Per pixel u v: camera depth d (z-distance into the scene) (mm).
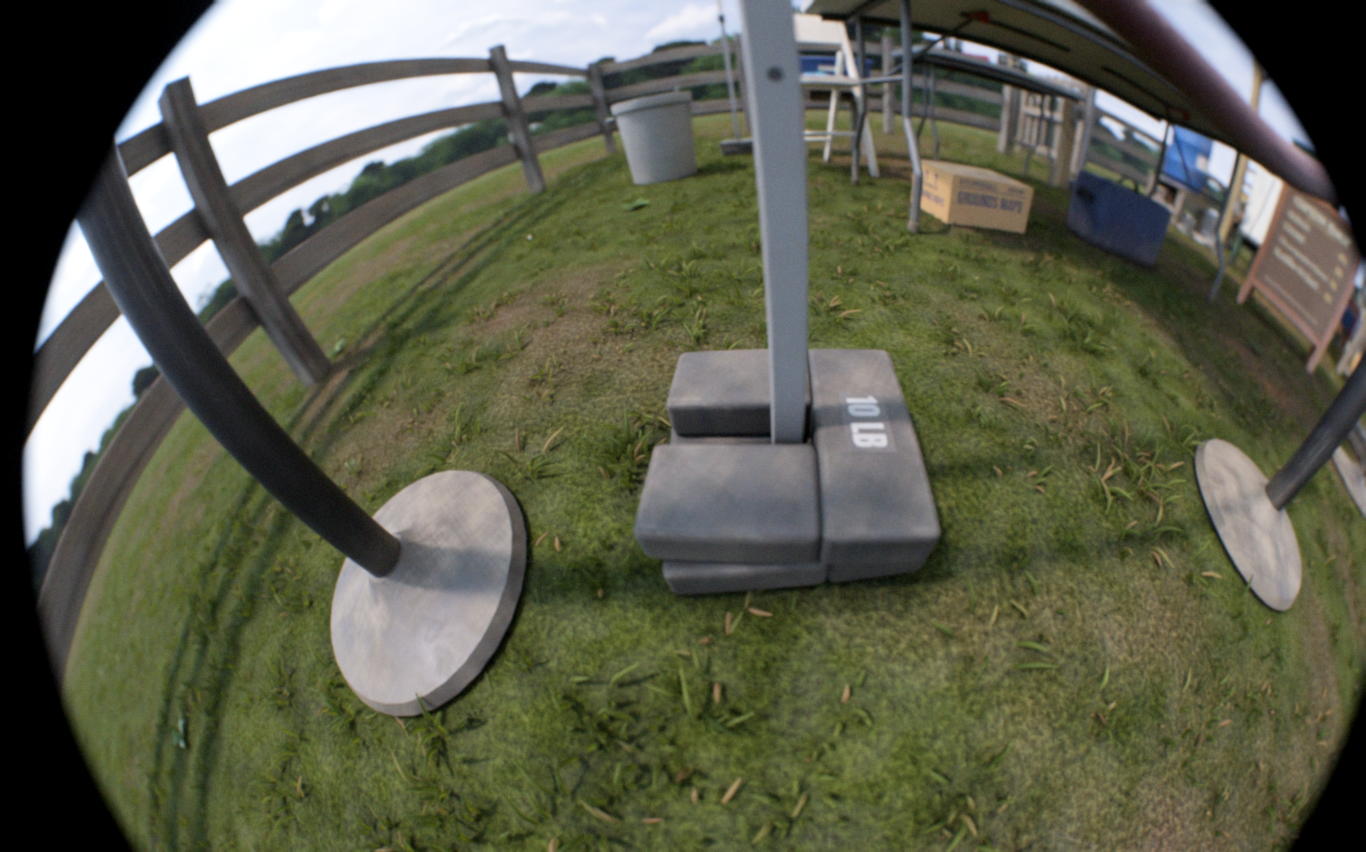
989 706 238
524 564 370
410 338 853
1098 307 582
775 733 261
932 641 283
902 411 314
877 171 1316
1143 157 2162
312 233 48035
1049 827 159
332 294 2247
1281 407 311
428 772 247
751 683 288
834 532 257
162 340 80
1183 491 297
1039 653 252
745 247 818
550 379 555
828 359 368
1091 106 1104
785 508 273
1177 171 1414
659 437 466
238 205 441
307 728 259
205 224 342
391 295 1290
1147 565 263
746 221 954
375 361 800
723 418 362
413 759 254
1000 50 627
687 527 275
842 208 990
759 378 362
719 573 302
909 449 289
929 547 252
